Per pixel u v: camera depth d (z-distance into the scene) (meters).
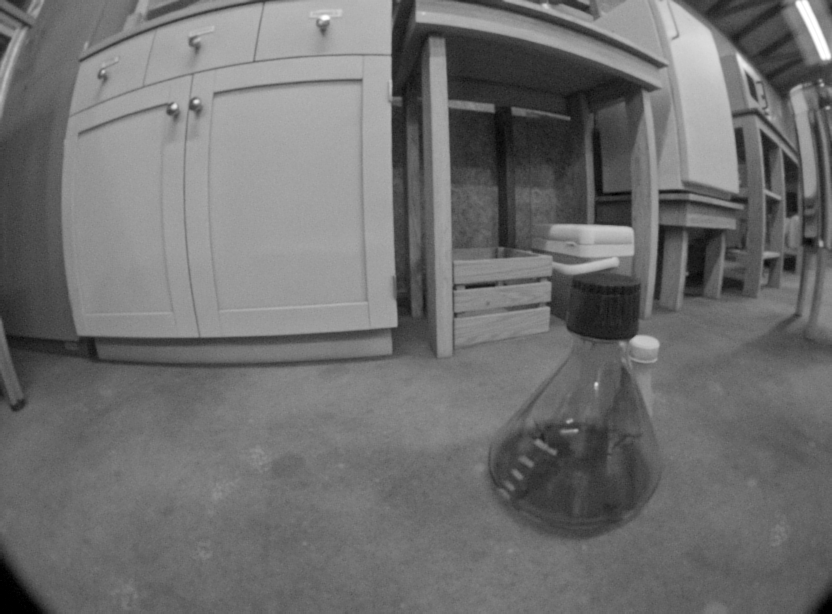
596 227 0.831
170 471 0.291
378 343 0.749
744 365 0.485
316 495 0.315
